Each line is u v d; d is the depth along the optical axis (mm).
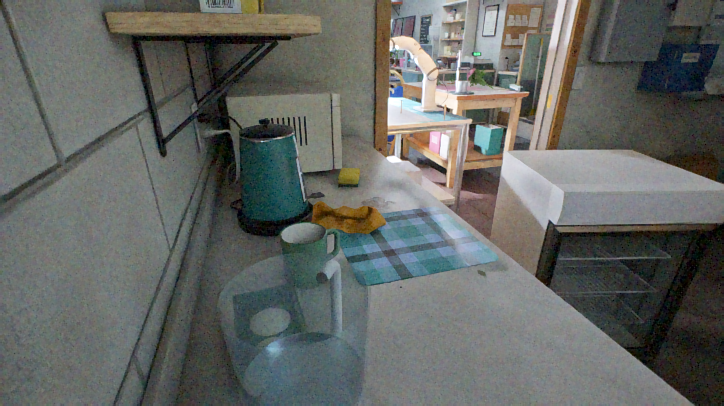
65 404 241
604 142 2160
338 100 1080
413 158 4423
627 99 2076
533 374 455
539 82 5347
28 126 238
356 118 1674
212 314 560
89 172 314
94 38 359
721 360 1579
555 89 1935
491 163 3533
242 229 811
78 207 289
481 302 582
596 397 424
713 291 2018
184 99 787
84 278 284
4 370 192
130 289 371
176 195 611
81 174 300
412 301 585
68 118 290
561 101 1937
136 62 484
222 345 502
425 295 599
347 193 1014
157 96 569
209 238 782
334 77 1572
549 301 583
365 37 1541
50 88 270
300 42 1479
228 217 877
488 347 495
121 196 377
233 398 426
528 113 5513
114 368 315
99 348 294
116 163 375
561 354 484
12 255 209
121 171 386
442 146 3585
